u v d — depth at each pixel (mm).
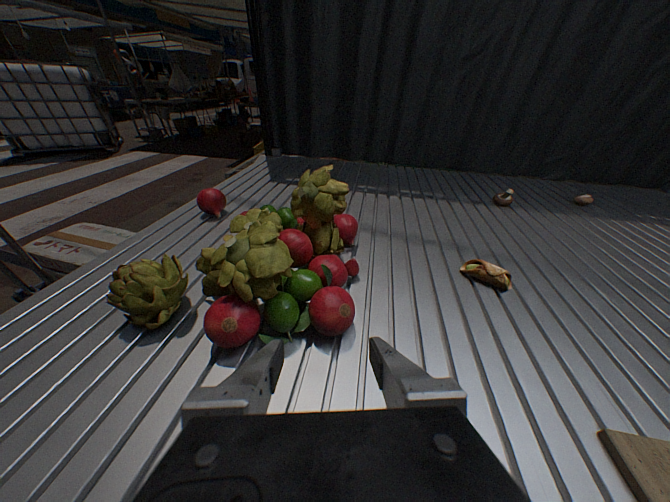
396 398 104
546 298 451
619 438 259
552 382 321
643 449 252
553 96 905
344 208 441
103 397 284
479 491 56
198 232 589
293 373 316
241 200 753
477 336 375
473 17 821
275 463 63
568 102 923
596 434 274
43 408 272
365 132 1119
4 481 228
